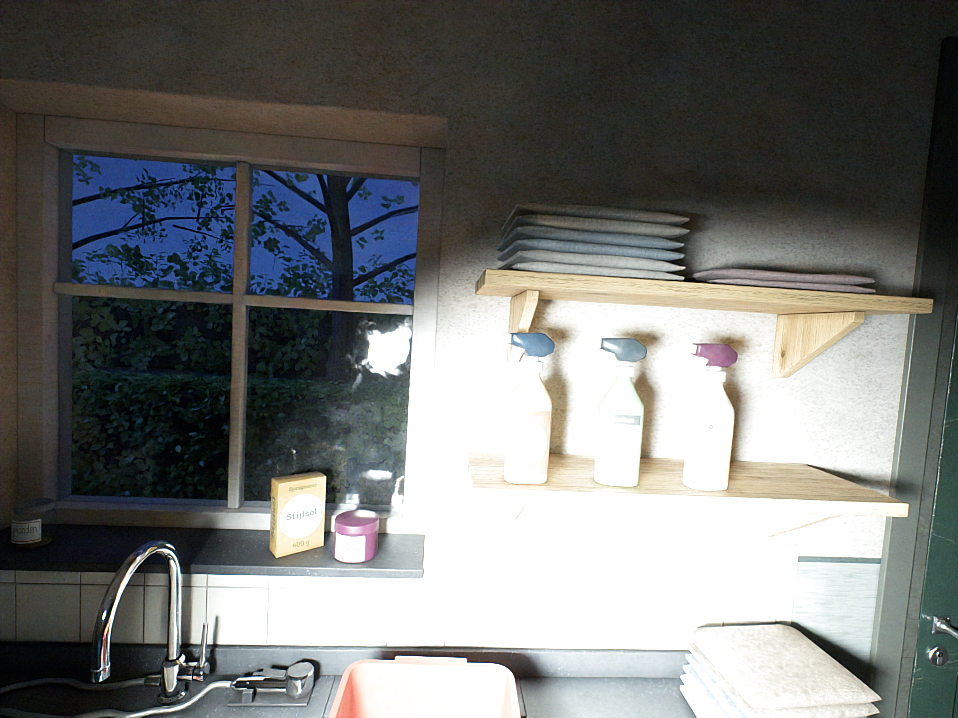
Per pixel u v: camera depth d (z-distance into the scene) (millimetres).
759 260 1078
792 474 1012
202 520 1193
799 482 954
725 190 1061
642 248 828
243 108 1013
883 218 1090
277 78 982
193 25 965
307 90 988
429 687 896
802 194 1074
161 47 964
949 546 1159
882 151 1079
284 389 3477
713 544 1110
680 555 1106
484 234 1032
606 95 1030
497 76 1012
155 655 1029
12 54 946
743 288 811
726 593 1122
